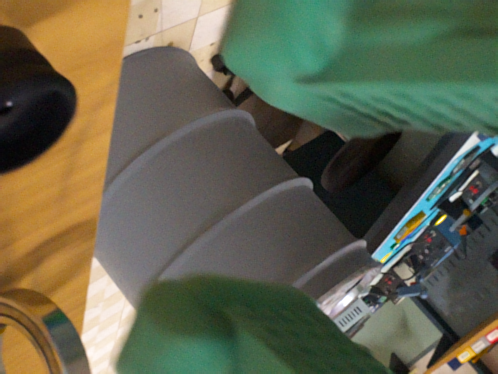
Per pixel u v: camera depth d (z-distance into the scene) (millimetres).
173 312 89
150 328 90
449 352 2988
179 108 1920
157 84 1947
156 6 1884
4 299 331
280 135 3335
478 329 2862
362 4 87
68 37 239
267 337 89
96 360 4222
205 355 87
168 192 1814
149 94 1923
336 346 96
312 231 1818
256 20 88
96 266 3044
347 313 2874
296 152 2992
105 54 261
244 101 2753
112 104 291
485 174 2314
